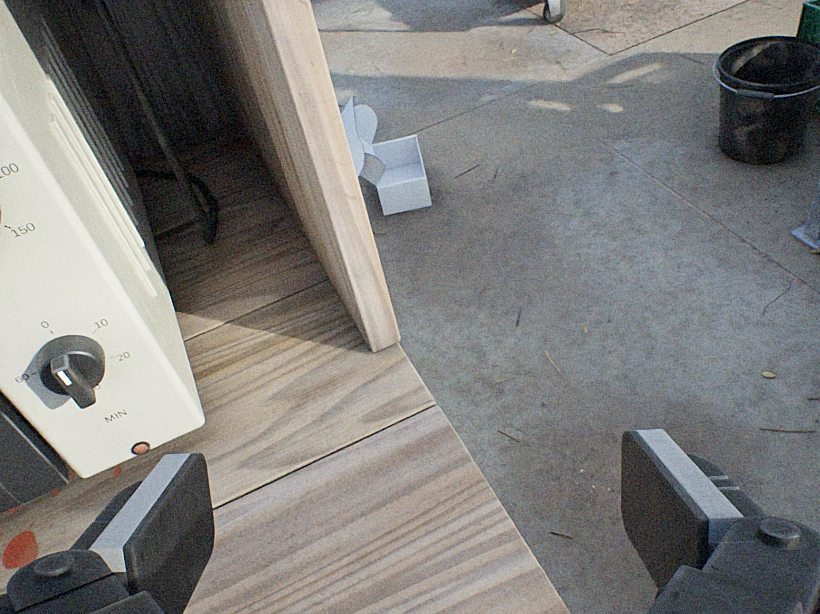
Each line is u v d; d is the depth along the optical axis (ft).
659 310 5.410
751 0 8.732
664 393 4.866
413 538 1.224
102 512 0.405
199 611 1.201
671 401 4.810
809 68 6.246
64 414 1.261
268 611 1.179
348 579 1.193
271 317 1.701
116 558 0.342
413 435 1.378
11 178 0.983
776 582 0.279
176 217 2.097
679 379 4.925
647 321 5.354
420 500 1.274
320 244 1.604
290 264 1.835
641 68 8.031
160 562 0.375
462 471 1.301
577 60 8.444
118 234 1.350
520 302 5.745
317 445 1.404
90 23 2.111
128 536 0.351
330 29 10.513
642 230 6.091
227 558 1.263
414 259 6.378
